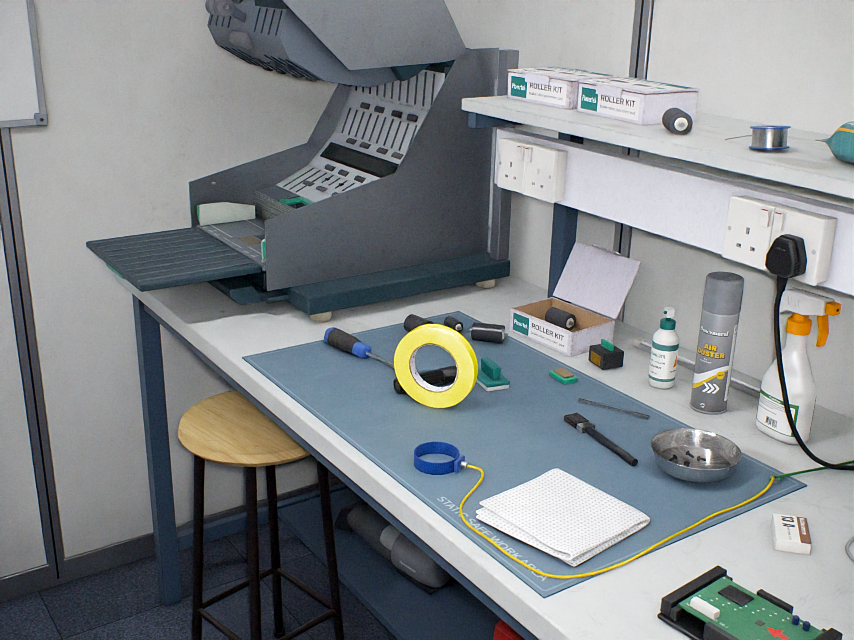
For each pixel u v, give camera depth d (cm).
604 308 179.5
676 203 143.1
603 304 179.9
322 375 162.4
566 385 160.6
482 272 202.8
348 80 182.9
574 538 116.0
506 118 164.1
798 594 109.0
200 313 189.6
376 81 186.3
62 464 243.7
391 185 192.7
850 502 127.9
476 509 124.0
